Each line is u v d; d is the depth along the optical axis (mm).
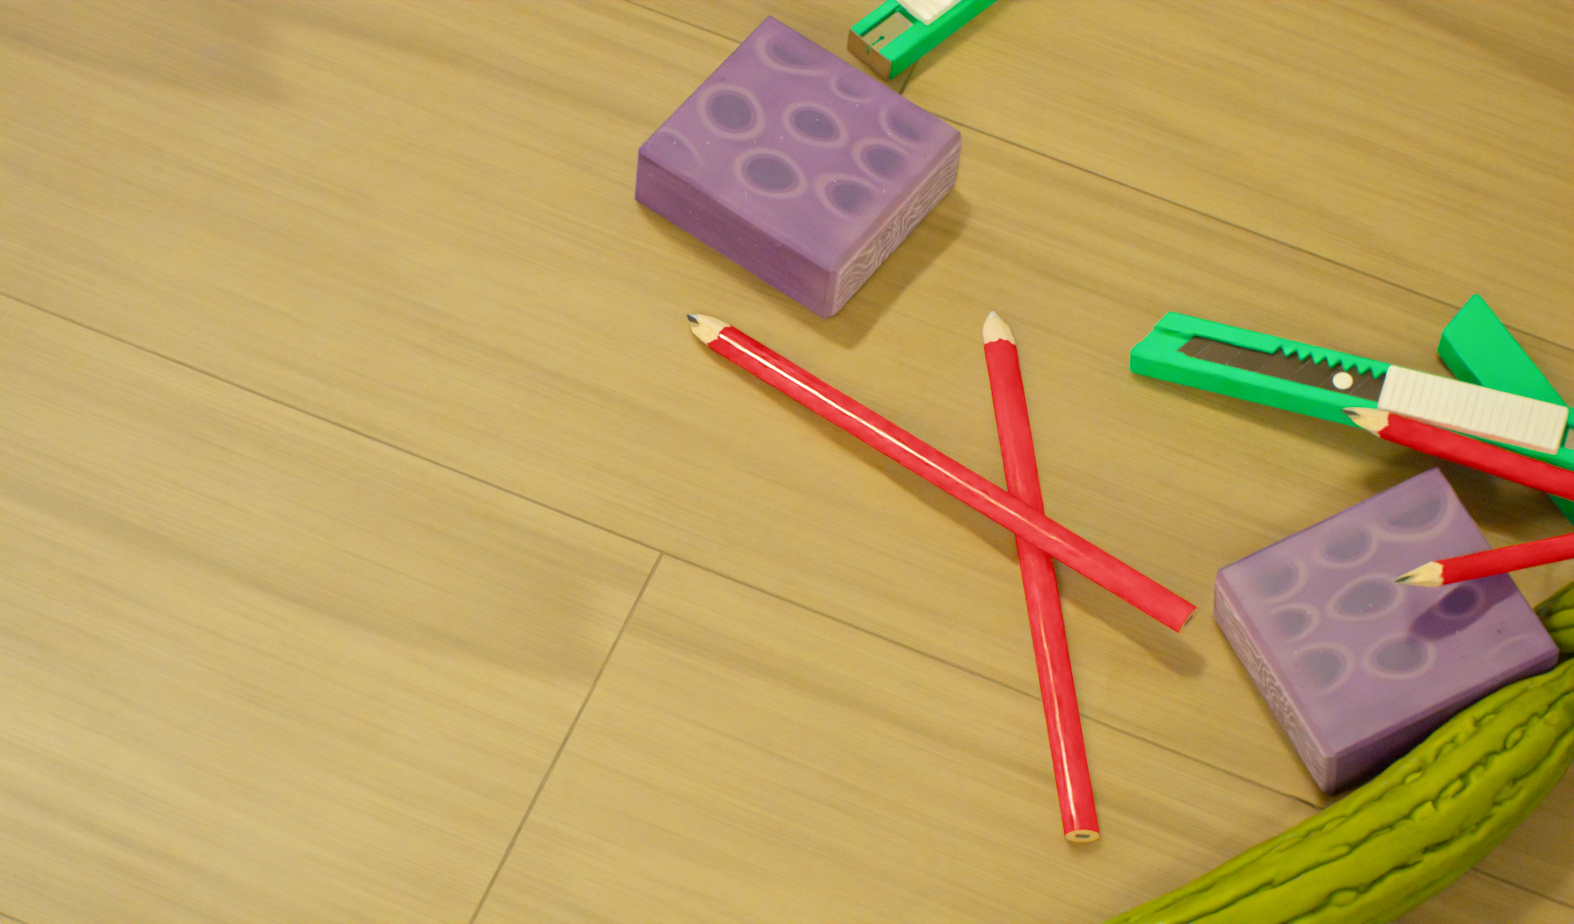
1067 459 1323
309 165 1363
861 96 1360
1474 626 1260
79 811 1236
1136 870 1249
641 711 1266
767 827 1248
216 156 1363
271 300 1335
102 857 1229
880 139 1351
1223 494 1320
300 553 1287
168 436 1306
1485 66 1416
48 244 1341
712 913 1232
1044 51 1407
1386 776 1234
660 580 1290
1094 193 1378
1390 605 1265
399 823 1241
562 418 1319
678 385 1328
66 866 1227
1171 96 1401
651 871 1238
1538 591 1309
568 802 1248
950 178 1366
